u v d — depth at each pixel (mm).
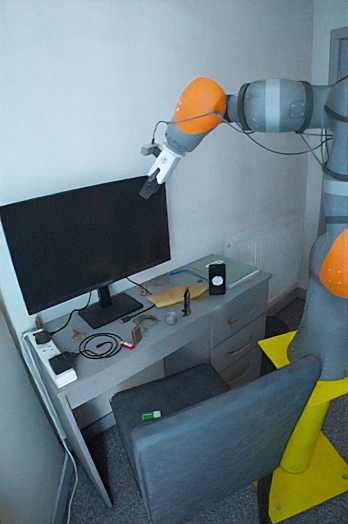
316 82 1830
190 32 1137
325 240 781
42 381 1114
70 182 1016
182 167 1332
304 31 1656
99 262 1024
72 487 1166
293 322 2223
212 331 1164
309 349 869
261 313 1395
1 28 724
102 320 1059
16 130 844
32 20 767
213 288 1184
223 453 595
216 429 509
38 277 889
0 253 921
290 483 1115
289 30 1556
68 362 783
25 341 1061
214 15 1187
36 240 853
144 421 956
